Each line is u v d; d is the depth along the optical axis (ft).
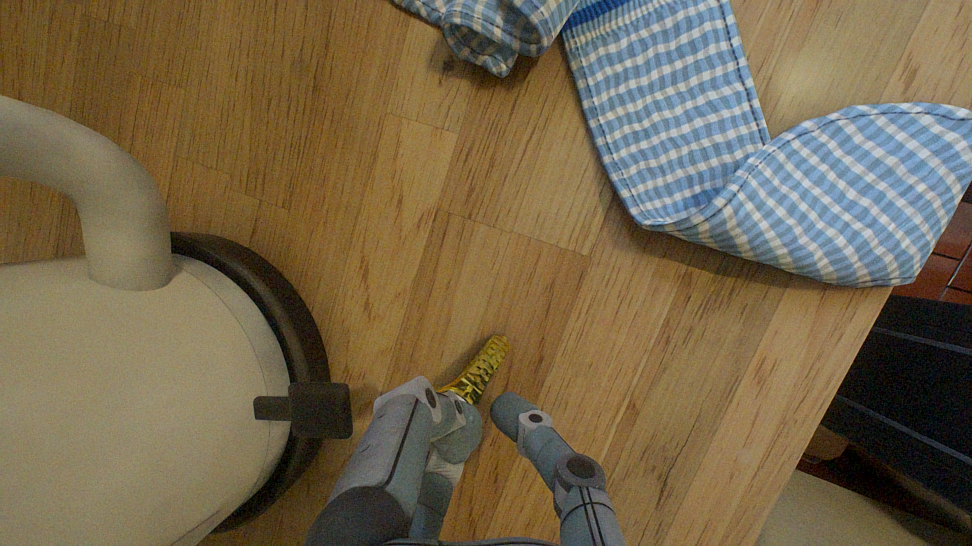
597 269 0.492
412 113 0.520
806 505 2.184
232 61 0.567
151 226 0.394
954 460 1.038
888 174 0.398
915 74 0.403
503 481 0.554
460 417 0.367
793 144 0.413
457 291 0.535
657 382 0.493
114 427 0.331
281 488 0.546
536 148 0.491
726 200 0.385
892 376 1.272
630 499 0.518
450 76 0.503
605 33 0.446
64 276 0.387
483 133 0.503
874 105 0.404
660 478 0.506
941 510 2.197
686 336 0.479
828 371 0.451
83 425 0.313
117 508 0.327
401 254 0.547
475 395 0.444
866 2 0.405
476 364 0.453
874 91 0.412
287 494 0.638
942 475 1.050
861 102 0.415
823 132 0.411
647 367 0.493
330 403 0.444
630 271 0.484
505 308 0.524
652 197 0.451
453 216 0.524
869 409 1.302
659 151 0.443
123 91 0.614
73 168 0.311
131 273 0.403
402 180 0.534
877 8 0.403
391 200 0.540
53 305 0.348
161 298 0.429
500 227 0.512
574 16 0.452
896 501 2.742
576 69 0.459
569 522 0.261
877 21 0.404
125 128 0.622
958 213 2.773
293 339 0.521
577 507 0.268
